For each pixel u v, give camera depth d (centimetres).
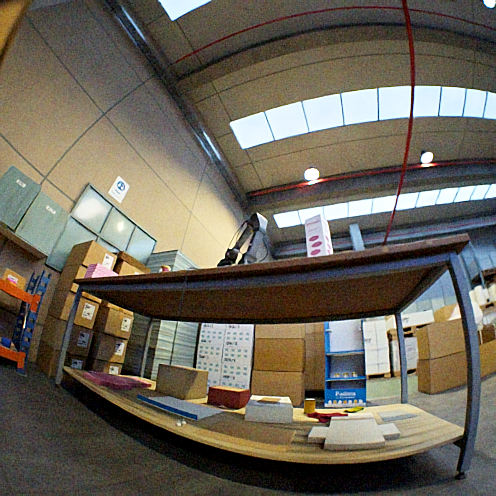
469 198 601.5
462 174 449.2
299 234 979.4
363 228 888.0
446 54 220.8
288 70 391.2
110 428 71.0
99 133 227.0
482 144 380.8
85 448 42.9
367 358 391.8
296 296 103.2
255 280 81.4
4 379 54.5
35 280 136.0
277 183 720.3
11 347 83.4
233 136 571.4
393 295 97.5
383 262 64.5
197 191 458.3
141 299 144.4
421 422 49.7
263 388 213.1
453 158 478.0
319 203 784.7
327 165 626.0
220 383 235.7
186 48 352.1
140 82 297.2
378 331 411.9
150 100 325.0
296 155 609.5
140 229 292.2
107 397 80.4
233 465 61.1
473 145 402.8
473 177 438.0
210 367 251.9
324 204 786.2
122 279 107.6
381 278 78.3
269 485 45.2
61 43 132.6
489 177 407.3
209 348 267.6
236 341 259.2
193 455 66.3
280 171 672.3
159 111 349.9
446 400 96.0
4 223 99.7
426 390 143.1
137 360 211.2
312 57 353.8
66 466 25.8
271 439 62.2
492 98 236.7
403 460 42.0
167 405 94.3
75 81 176.5
